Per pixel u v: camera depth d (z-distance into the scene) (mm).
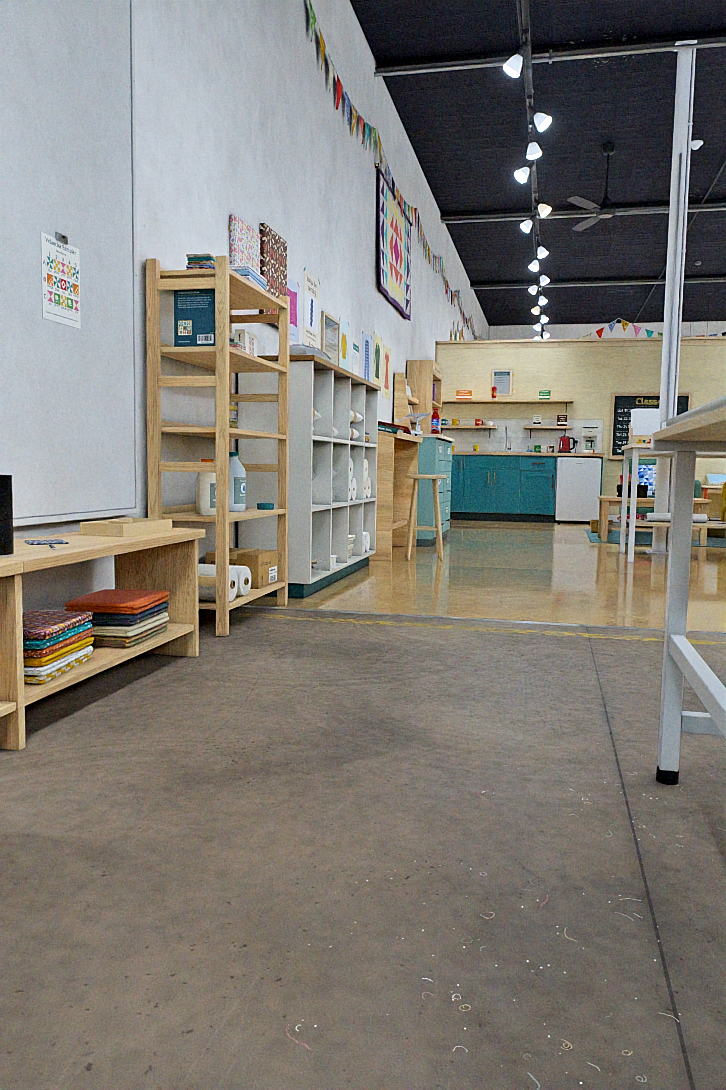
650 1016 1046
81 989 1080
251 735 2104
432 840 1529
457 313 13681
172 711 2295
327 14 5621
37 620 2243
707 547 7569
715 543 7951
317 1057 964
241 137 4202
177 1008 1046
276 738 2084
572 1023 1031
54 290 2599
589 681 2699
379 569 5538
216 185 3920
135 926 1229
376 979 1112
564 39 6679
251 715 2271
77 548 2218
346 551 5030
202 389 3852
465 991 1090
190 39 3590
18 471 2460
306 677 2688
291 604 4089
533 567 5800
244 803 1682
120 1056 960
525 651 3126
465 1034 1007
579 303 17267
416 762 1932
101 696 2430
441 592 4566
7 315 2384
